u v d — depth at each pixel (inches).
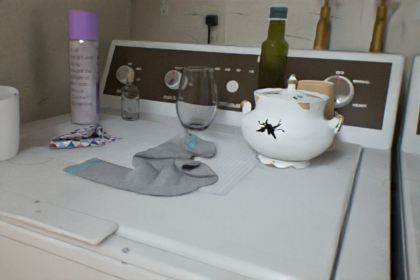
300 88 28.41
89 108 32.62
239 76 36.00
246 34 43.99
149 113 38.34
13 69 35.51
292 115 23.25
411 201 21.04
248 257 14.91
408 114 30.07
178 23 47.38
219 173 23.16
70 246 16.69
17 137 24.56
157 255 15.24
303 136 22.72
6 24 34.25
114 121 34.55
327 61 33.23
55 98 40.49
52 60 39.44
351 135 31.24
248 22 43.65
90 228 16.41
